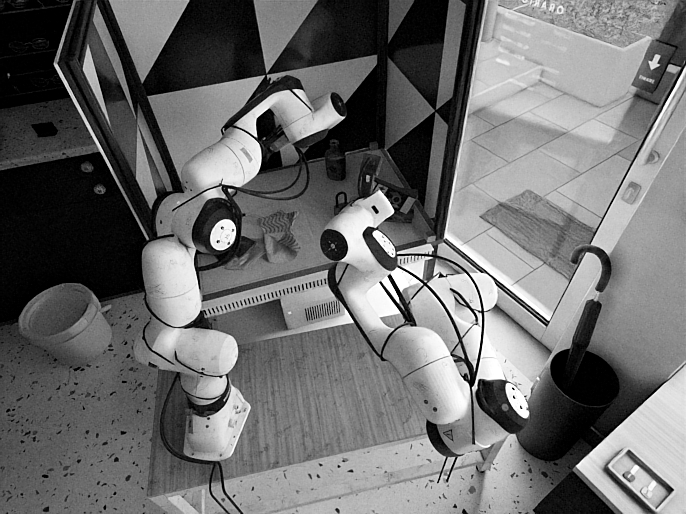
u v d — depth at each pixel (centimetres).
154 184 140.8
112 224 195.9
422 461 171.9
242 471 121.7
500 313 215.6
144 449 180.7
